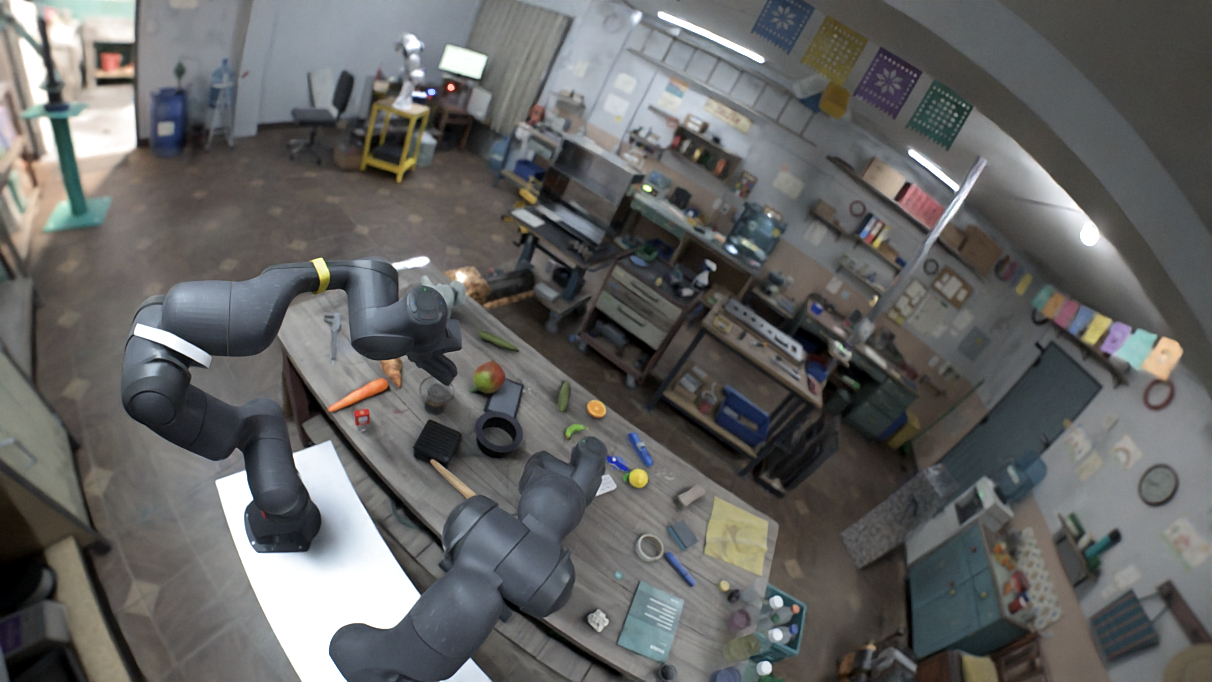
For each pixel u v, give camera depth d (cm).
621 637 82.3
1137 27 29.8
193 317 31.4
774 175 394.2
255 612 73.7
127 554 51.3
